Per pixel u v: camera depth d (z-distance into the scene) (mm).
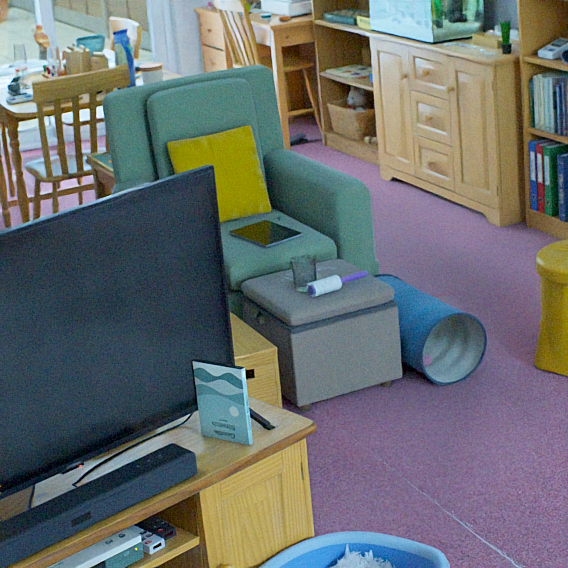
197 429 3183
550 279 4466
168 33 8656
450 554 3579
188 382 3096
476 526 3703
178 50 8650
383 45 6758
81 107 5948
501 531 3664
